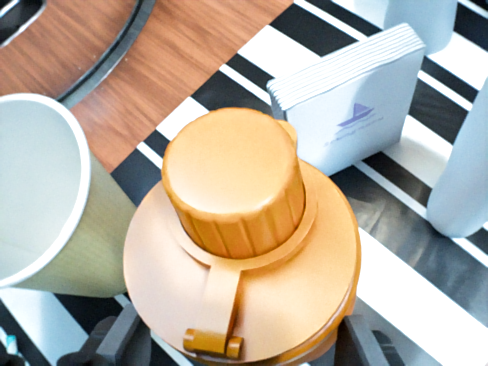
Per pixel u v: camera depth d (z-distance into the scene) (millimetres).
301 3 435
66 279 261
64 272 250
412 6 349
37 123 279
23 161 308
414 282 329
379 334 141
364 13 421
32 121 277
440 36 374
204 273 133
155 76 429
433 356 307
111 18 468
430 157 361
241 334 123
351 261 129
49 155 314
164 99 418
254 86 408
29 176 321
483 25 399
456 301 319
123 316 135
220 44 432
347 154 343
